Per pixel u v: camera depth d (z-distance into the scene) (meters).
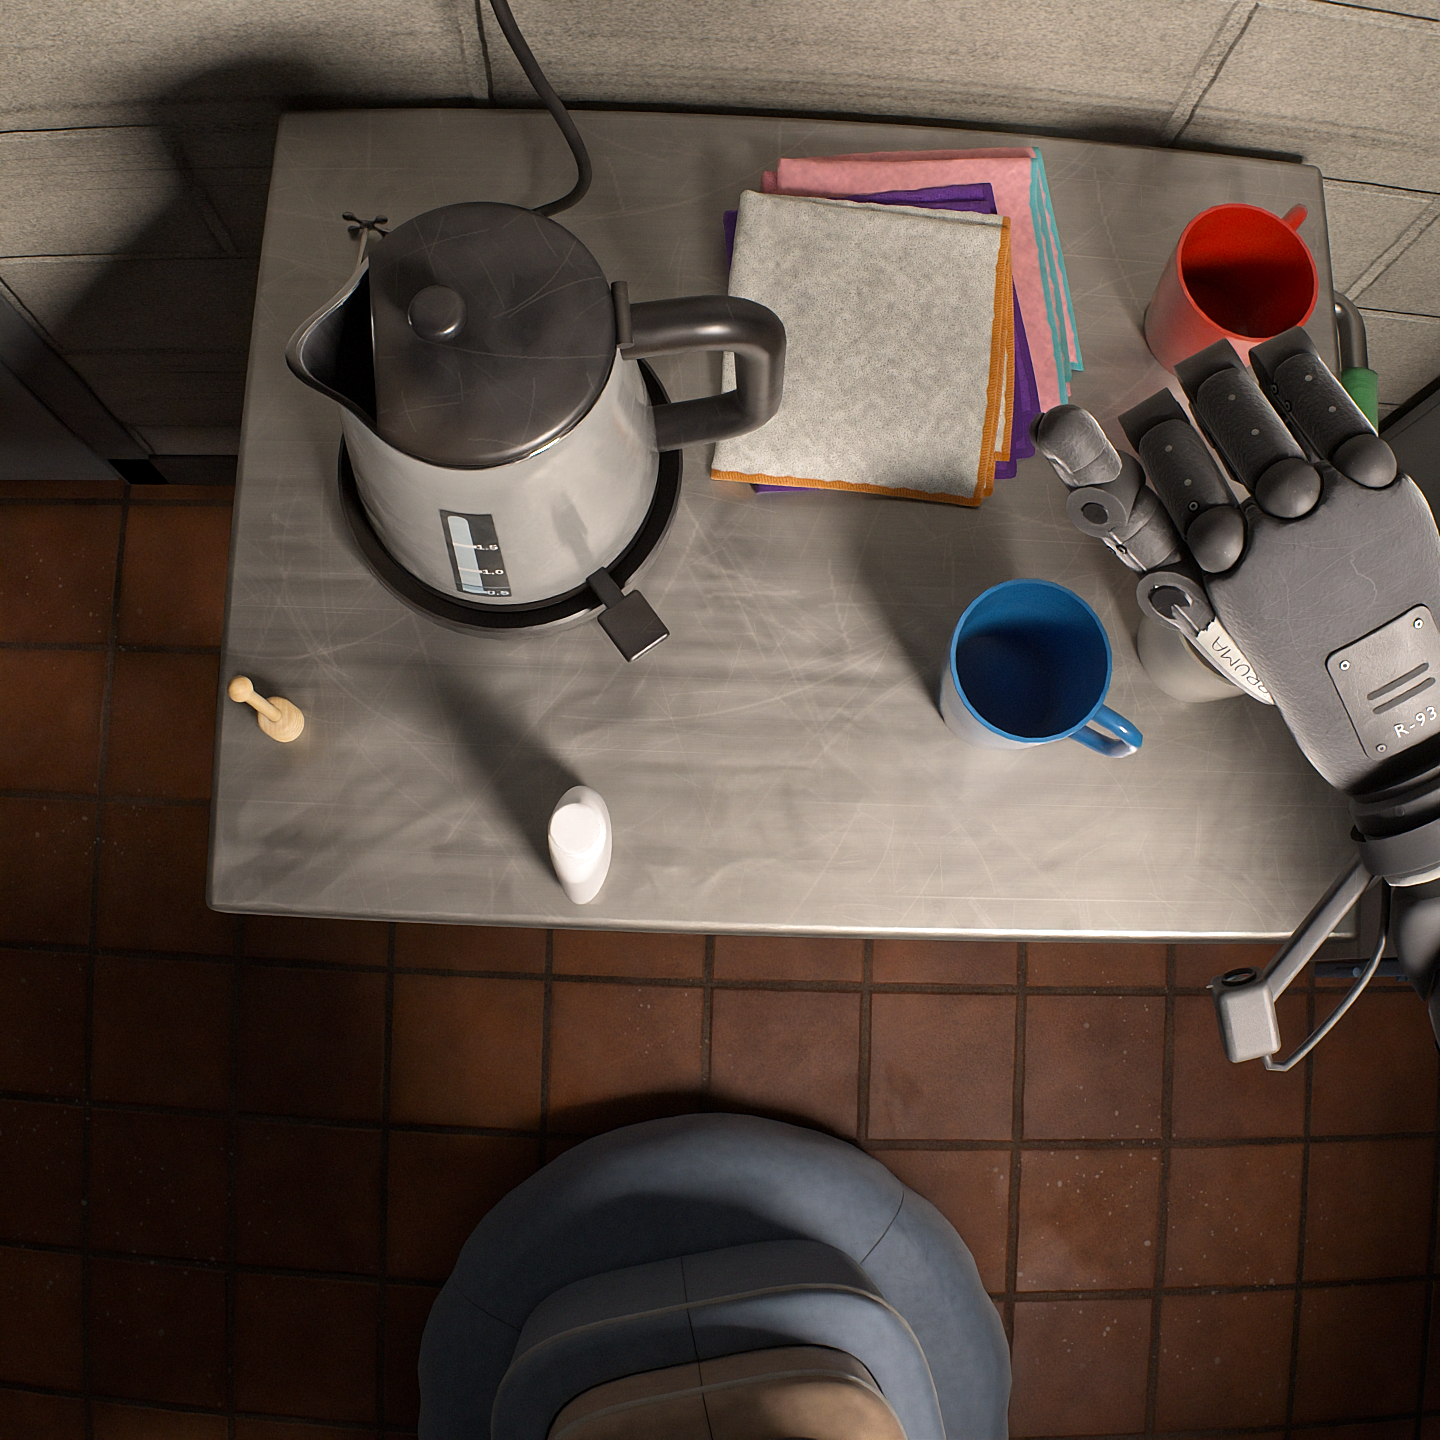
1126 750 0.849
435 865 0.893
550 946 1.740
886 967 1.745
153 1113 1.703
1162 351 0.926
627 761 0.904
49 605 1.777
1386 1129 1.731
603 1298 1.387
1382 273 1.147
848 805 0.903
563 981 1.735
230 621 0.909
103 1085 1.706
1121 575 0.925
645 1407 1.136
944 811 0.904
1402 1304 1.703
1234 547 0.455
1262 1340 1.695
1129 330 0.946
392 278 0.708
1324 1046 1.743
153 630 1.776
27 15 0.855
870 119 0.986
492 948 1.738
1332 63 0.870
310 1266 1.685
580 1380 1.241
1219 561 0.458
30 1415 1.650
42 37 0.880
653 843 0.898
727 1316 1.253
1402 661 0.460
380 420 0.702
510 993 1.732
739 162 0.955
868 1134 1.720
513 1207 1.572
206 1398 1.660
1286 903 0.901
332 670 0.907
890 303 0.912
